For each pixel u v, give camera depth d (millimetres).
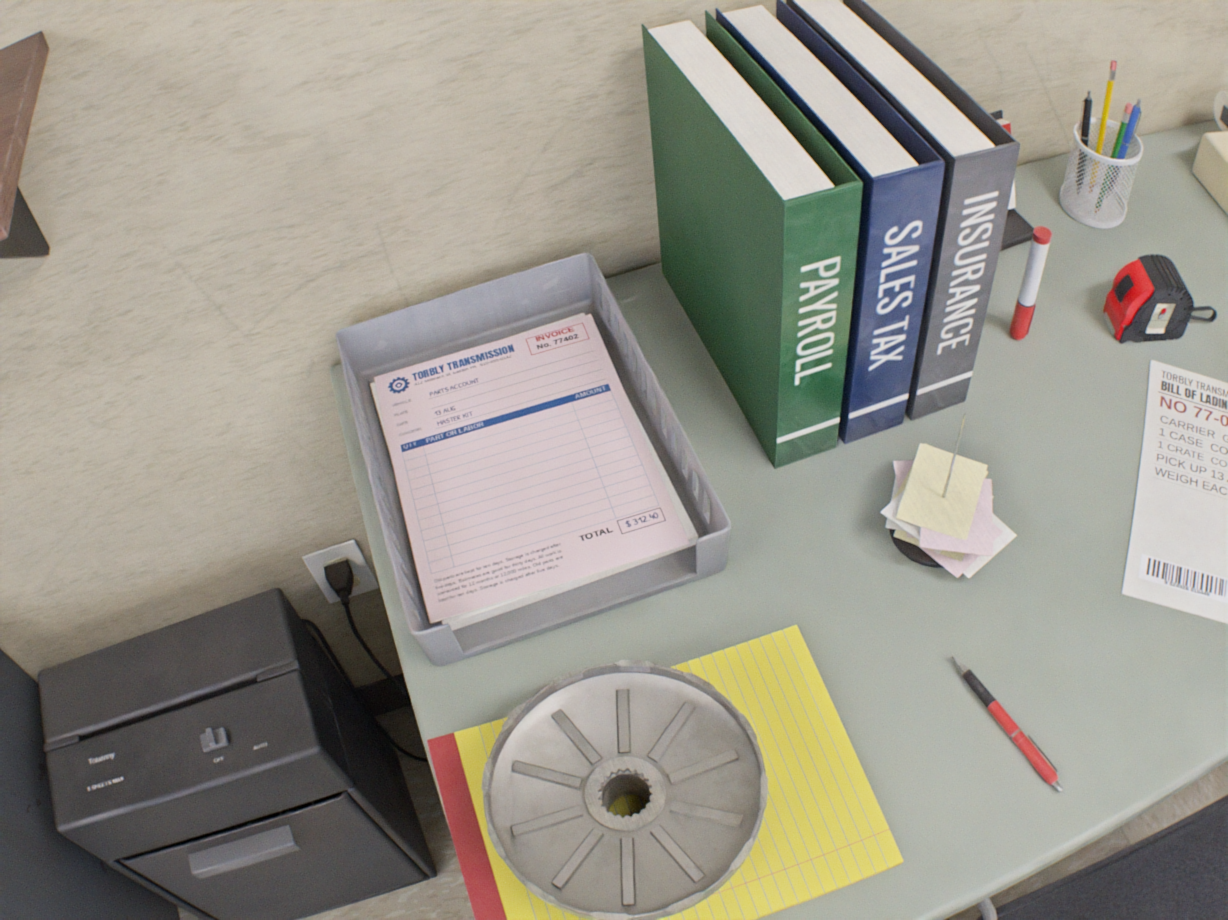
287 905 1340
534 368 991
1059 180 1134
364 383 1018
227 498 1142
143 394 989
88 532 1100
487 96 884
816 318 785
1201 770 700
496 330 1044
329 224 927
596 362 989
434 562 867
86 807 997
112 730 1072
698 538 805
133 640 1129
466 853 719
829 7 858
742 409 956
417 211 951
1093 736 732
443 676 821
